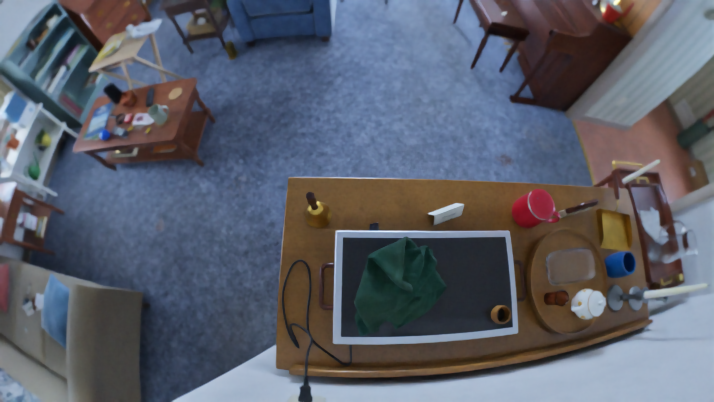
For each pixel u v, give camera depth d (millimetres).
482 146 1754
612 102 1599
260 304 1406
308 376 591
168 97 1378
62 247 1458
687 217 833
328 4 1711
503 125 1822
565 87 1615
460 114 1841
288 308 626
